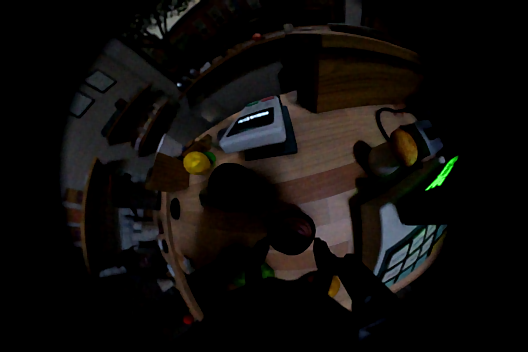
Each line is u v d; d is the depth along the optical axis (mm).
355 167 112
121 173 302
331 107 141
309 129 162
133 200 224
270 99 155
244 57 628
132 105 299
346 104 125
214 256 167
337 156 130
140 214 399
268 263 124
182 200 270
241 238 158
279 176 164
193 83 633
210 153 243
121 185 174
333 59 52
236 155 214
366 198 91
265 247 91
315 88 113
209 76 766
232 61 653
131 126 382
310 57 68
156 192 379
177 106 970
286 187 154
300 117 176
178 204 270
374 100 86
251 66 754
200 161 199
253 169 187
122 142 309
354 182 108
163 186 215
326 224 112
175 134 958
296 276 97
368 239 55
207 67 564
